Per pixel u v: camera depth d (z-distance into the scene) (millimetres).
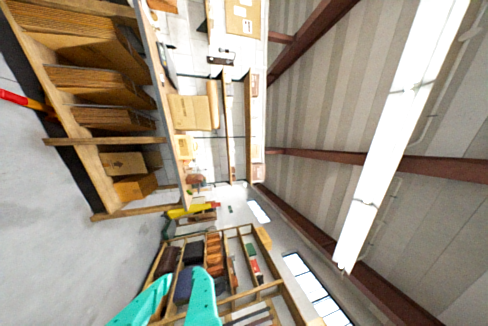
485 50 704
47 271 765
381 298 1158
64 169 920
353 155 1170
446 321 946
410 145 931
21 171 712
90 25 733
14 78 731
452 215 867
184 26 1344
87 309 952
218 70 1556
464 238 835
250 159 1778
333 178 1695
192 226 3021
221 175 2050
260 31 1518
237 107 1762
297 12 1929
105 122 941
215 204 2828
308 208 2233
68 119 852
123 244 1380
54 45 778
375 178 957
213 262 1865
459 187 830
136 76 1182
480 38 712
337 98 1514
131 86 958
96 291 1034
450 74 801
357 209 1135
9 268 631
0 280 602
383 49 1088
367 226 1067
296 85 2144
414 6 909
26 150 742
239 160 2043
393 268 1207
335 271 1849
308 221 2260
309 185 2138
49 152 847
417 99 743
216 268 1733
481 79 723
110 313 1130
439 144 882
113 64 992
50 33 703
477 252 797
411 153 1009
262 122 1917
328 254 1591
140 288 1559
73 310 867
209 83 1424
